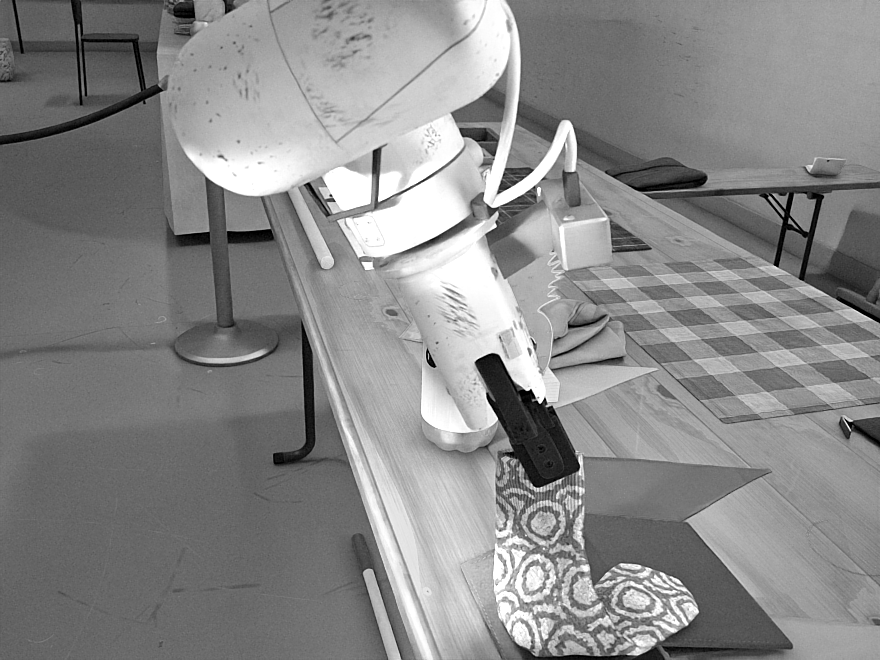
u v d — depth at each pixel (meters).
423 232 0.423
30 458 2.056
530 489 0.532
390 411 0.817
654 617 0.512
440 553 0.629
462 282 0.426
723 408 0.842
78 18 6.105
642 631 0.503
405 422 0.799
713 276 1.187
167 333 2.727
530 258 0.456
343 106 0.323
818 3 3.395
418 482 0.711
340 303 1.056
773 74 3.692
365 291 1.095
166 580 1.683
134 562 1.728
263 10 0.323
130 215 3.856
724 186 2.819
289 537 1.817
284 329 2.785
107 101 6.445
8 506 1.882
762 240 3.831
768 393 0.874
